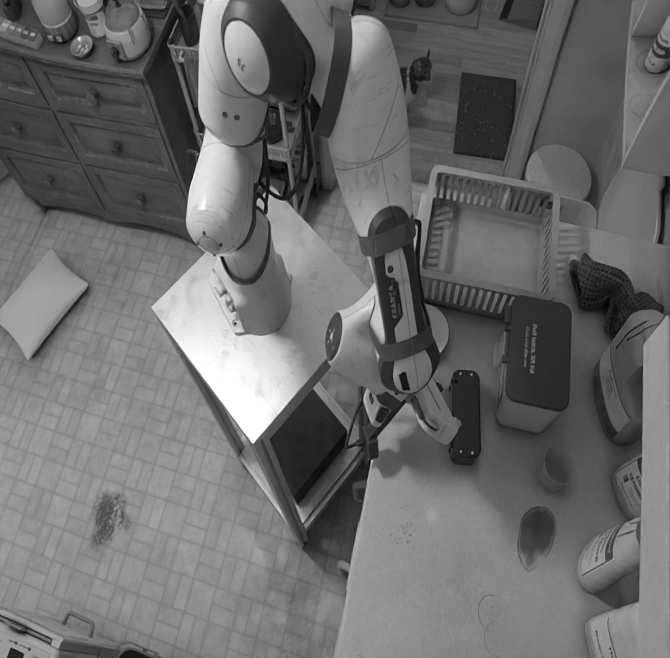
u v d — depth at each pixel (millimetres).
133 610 1919
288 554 1944
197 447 2116
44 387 2265
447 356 1144
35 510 2078
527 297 1033
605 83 1748
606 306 1155
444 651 947
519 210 1218
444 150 2539
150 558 1979
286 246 1253
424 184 2476
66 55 1738
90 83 1814
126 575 1964
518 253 1215
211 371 1155
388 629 966
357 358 853
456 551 1004
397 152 637
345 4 611
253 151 869
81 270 2463
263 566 1937
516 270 1200
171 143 1953
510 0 2864
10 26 1758
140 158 2053
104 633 1899
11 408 2243
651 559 476
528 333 1006
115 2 1608
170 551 1982
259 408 1116
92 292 2415
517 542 1001
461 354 1143
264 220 990
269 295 1102
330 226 2439
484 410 1095
